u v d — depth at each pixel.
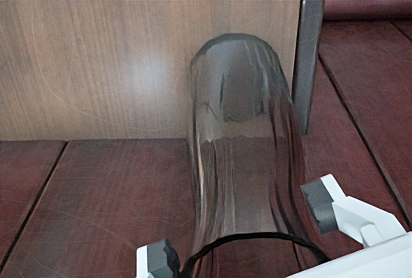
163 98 0.355
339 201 0.163
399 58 0.510
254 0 0.305
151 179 0.330
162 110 0.362
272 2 0.306
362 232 0.147
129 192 0.318
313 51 0.327
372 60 0.508
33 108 0.363
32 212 0.304
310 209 0.180
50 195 0.318
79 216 0.298
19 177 0.338
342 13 0.609
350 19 0.638
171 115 0.364
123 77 0.344
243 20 0.314
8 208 0.307
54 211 0.303
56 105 0.361
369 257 0.131
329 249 0.265
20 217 0.299
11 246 0.280
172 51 0.329
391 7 0.600
